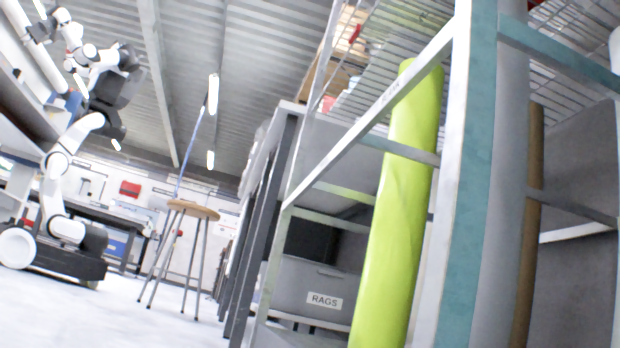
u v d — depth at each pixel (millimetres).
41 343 717
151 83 8359
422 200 797
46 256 1958
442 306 277
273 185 1492
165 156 13288
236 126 9652
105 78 2349
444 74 905
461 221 296
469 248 292
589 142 940
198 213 2413
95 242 2298
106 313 1458
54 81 2714
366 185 2180
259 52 6582
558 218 988
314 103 1373
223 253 7217
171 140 10641
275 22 5788
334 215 2956
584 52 1020
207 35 6433
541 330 925
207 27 6189
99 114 2343
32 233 5311
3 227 1886
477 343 460
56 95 2949
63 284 1950
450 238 291
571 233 889
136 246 8794
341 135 1660
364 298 754
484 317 468
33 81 2565
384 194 813
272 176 1499
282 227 1249
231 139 10660
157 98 8261
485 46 344
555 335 874
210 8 5686
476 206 302
